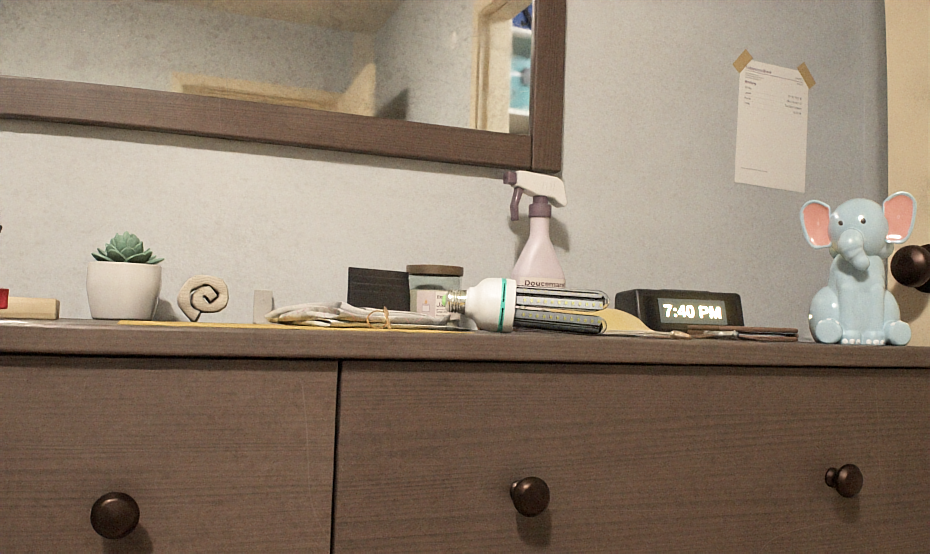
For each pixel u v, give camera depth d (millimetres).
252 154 1158
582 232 1337
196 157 1132
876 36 1529
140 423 654
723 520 844
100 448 643
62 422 634
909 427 937
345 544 708
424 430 735
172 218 1119
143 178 1108
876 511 917
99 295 984
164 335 650
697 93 1421
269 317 953
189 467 666
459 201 1264
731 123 1444
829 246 1003
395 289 1136
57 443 632
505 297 908
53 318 812
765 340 998
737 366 855
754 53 1466
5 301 702
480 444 753
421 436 734
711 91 1431
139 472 653
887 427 925
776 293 1469
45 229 1064
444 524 739
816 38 1517
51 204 1067
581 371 791
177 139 1124
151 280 1006
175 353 653
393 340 715
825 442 892
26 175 1057
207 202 1136
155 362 659
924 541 944
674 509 824
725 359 835
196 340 659
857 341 966
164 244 1115
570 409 786
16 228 1052
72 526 634
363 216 1211
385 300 1122
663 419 822
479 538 751
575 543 784
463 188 1267
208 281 984
